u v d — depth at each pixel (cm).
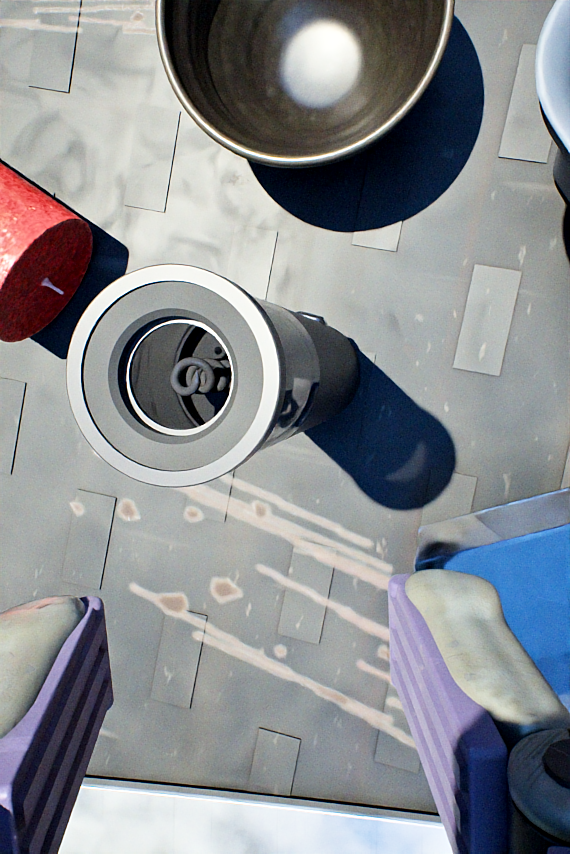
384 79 36.3
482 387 39.0
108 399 19.5
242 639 41.8
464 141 38.5
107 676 10.5
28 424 43.3
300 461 40.8
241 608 41.8
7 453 43.5
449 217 38.8
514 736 7.5
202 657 42.3
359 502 40.3
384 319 39.6
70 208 42.2
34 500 43.5
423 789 40.6
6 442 43.4
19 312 38.5
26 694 8.3
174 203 41.2
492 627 9.2
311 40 38.0
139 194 41.3
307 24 37.8
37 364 43.0
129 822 42.3
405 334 39.5
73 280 41.3
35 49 41.9
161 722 42.9
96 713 9.9
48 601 10.1
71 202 42.1
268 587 41.4
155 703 42.9
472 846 7.4
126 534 42.7
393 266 39.4
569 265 37.9
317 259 40.0
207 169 40.8
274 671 41.6
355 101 37.4
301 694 41.4
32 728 7.9
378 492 40.1
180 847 41.9
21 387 43.1
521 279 38.4
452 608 9.5
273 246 40.3
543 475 38.7
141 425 19.6
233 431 19.0
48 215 36.7
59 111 42.0
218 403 26.1
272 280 40.5
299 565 41.0
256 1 36.7
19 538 43.8
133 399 20.0
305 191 39.9
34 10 41.9
